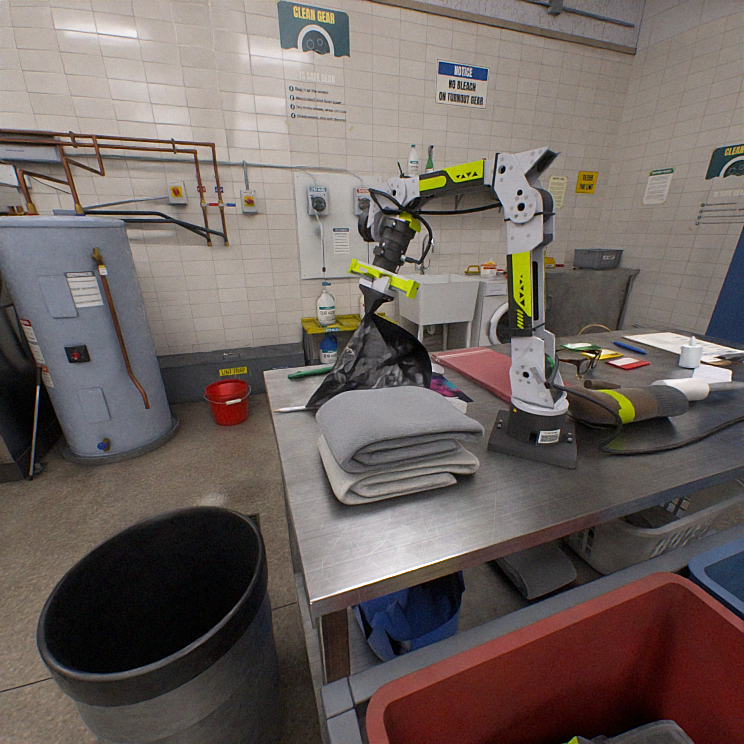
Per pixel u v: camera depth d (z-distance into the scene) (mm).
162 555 922
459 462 553
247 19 2436
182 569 962
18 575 1447
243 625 695
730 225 2920
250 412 2737
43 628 640
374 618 911
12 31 2102
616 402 694
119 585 853
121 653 872
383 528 482
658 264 3460
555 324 3546
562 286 3408
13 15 2074
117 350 2015
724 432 708
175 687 614
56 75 2237
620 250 3640
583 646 497
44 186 2399
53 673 587
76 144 2298
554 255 3933
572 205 3784
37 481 1985
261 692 814
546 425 620
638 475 585
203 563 975
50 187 2411
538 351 601
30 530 1663
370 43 2708
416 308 3034
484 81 3064
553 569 1174
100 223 1837
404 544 458
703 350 1172
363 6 2616
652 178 3413
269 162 2765
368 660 979
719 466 607
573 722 574
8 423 1939
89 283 1848
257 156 2727
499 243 3661
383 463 503
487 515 504
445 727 446
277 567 1484
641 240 3578
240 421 2576
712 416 769
